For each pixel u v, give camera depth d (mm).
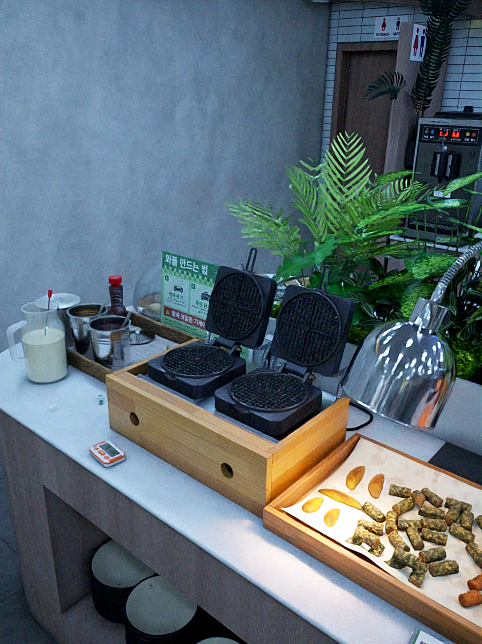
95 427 1529
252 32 3990
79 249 3369
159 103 3535
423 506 1213
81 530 1798
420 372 983
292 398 1327
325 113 4886
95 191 3348
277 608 1074
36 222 3111
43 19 2848
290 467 1237
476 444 1444
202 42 3669
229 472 1269
